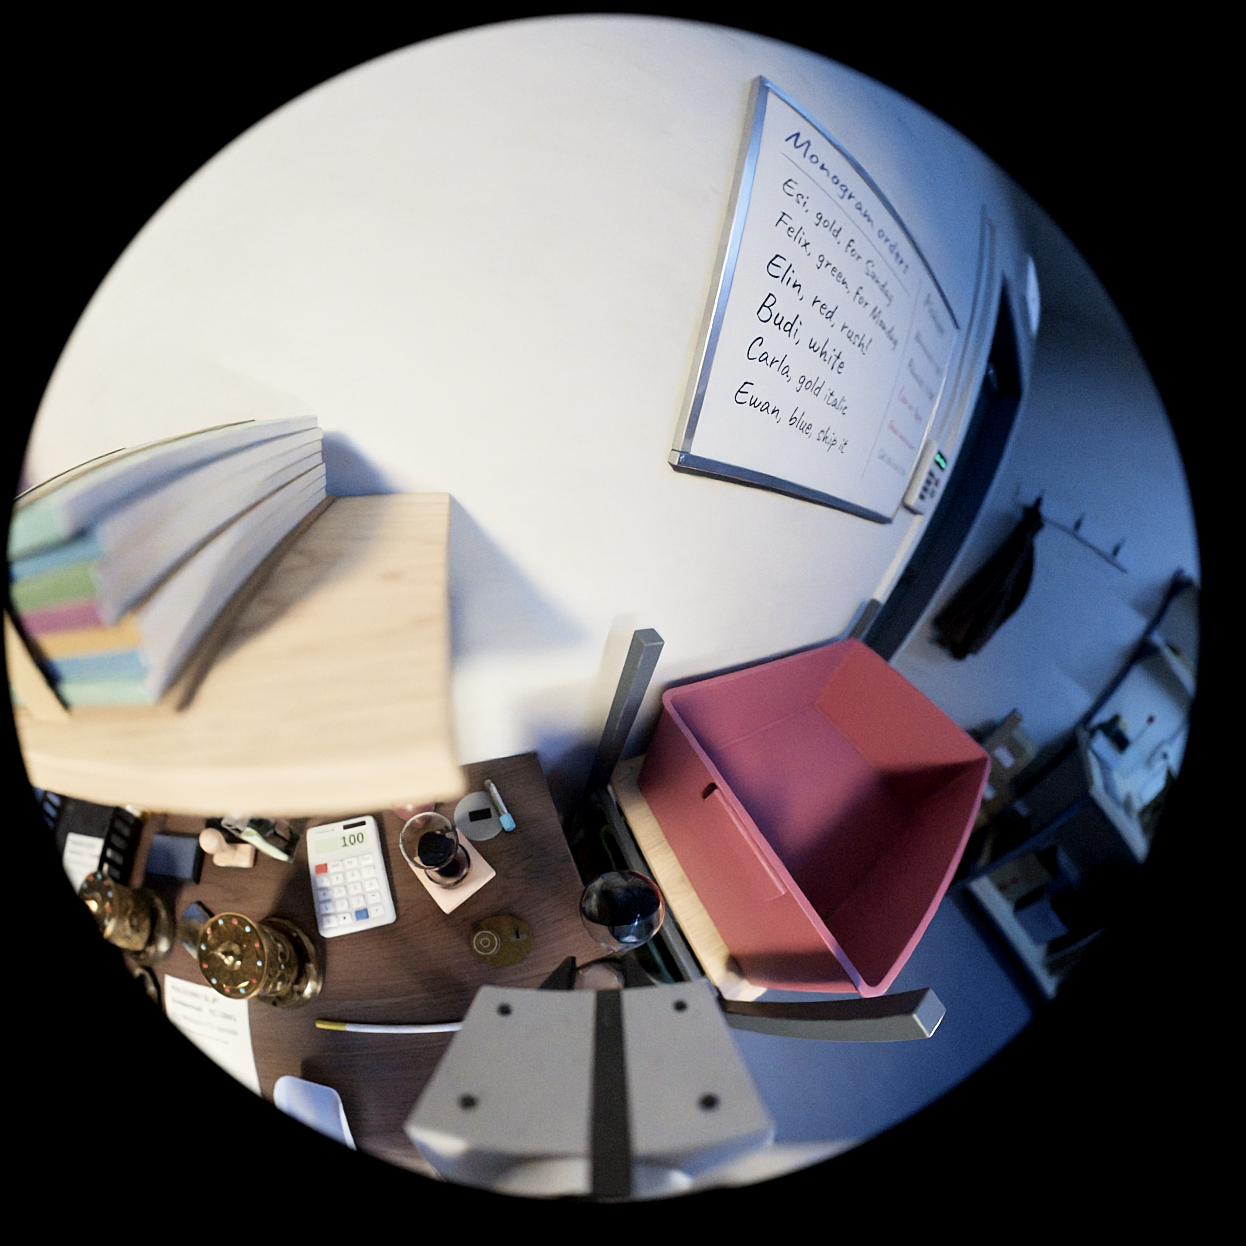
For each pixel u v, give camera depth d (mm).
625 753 649
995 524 1006
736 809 310
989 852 743
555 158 113
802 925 218
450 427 218
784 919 240
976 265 235
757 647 612
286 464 124
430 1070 118
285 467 123
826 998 521
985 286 273
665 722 445
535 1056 55
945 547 1129
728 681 502
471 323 178
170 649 51
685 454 292
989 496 926
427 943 241
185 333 79
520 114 79
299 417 132
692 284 208
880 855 438
